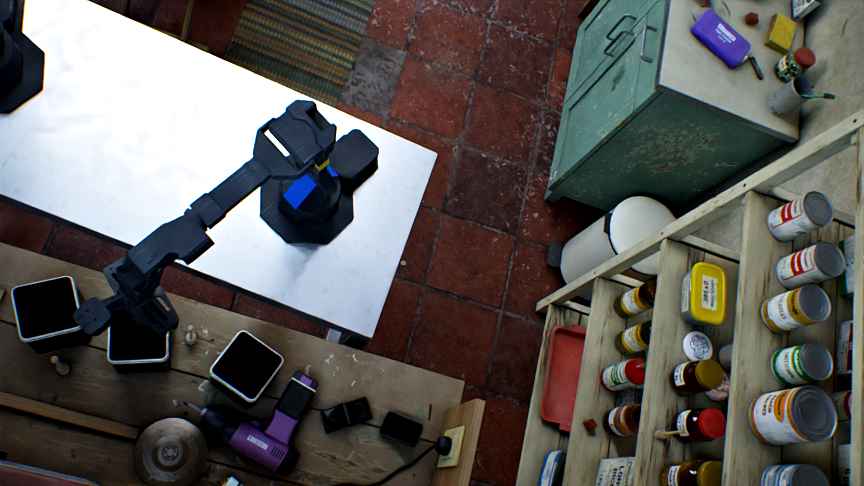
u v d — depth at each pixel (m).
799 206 1.538
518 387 2.600
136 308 1.224
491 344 2.622
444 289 2.634
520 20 3.095
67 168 1.531
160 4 2.664
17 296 1.305
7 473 1.215
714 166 2.367
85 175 1.537
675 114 2.169
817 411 1.375
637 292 2.134
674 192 2.567
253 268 1.576
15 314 1.303
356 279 1.632
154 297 1.245
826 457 1.485
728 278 1.957
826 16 2.197
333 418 1.498
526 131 2.935
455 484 1.380
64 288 1.330
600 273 2.263
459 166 2.802
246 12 2.745
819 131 2.059
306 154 1.218
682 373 1.760
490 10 3.067
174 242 1.153
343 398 1.542
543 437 2.432
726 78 2.117
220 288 2.417
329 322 1.589
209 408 1.428
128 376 1.440
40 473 1.235
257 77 1.713
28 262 1.452
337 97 2.745
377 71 2.830
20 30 1.582
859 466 1.132
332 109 1.742
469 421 1.419
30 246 2.294
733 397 1.471
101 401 1.414
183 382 1.465
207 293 2.400
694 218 1.832
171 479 1.341
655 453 1.746
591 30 2.878
